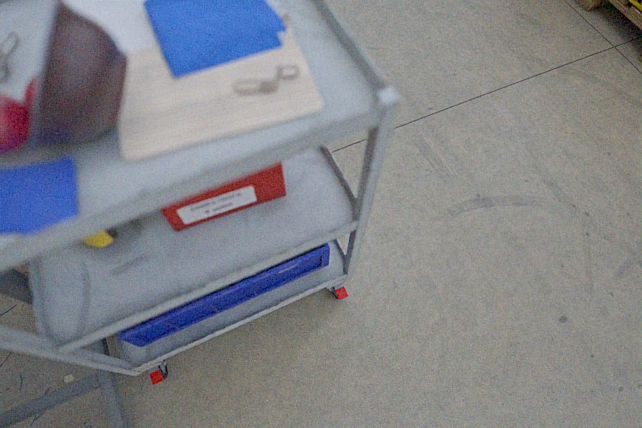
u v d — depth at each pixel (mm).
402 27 1680
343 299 1167
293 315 1144
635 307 1166
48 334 663
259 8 539
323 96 495
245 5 543
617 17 1759
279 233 754
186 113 476
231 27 520
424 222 1280
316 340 1115
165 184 408
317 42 537
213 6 542
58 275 709
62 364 1069
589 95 1537
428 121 1459
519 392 1060
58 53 349
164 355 927
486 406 1044
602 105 1516
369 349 1106
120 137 464
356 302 1164
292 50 525
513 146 1418
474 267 1216
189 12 535
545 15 1744
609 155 1411
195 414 1025
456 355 1102
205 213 732
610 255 1239
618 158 1406
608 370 1085
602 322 1145
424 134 1433
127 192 432
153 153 450
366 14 1712
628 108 1513
